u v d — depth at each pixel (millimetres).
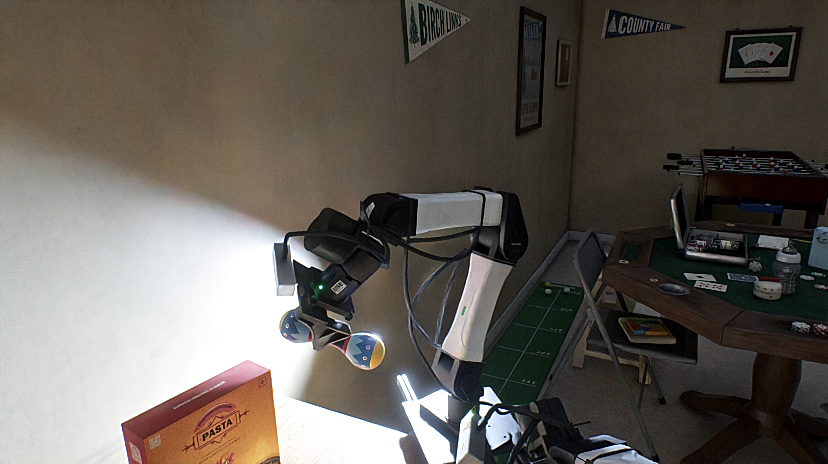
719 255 1887
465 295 958
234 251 1124
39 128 757
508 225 905
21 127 736
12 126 726
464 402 969
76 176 811
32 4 732
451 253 2259
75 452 856
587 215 4646
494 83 2527
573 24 4040
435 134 1981
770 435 1921
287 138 1237
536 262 3769
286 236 751
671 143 4204
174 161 966
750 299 1600
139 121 895
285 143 1232
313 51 1288
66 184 799
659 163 4280
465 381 938
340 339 840
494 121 2588
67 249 810
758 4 3732
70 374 835
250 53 1104
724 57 3883
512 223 910
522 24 2778
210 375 1100
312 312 785
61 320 813
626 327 2101
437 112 1976
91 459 882
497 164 2705
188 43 966
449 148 2117
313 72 1297
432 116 1941
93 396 874
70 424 844
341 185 1458
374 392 1763
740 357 2729
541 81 3281
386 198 795
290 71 1221
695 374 2582
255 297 1197
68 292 819
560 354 2794
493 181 2676
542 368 2650
